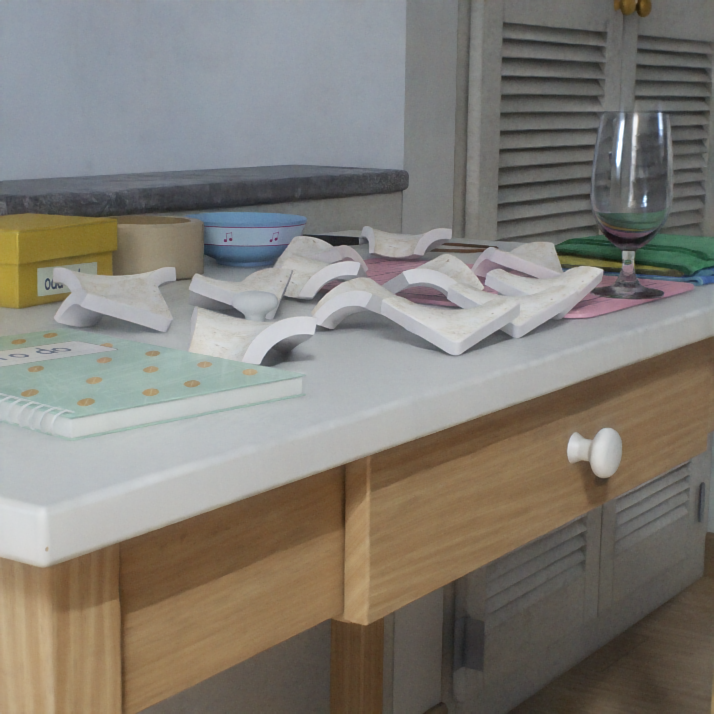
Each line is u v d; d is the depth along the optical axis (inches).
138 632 26.14
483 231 75.86
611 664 93.72
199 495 24.49
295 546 29.85
